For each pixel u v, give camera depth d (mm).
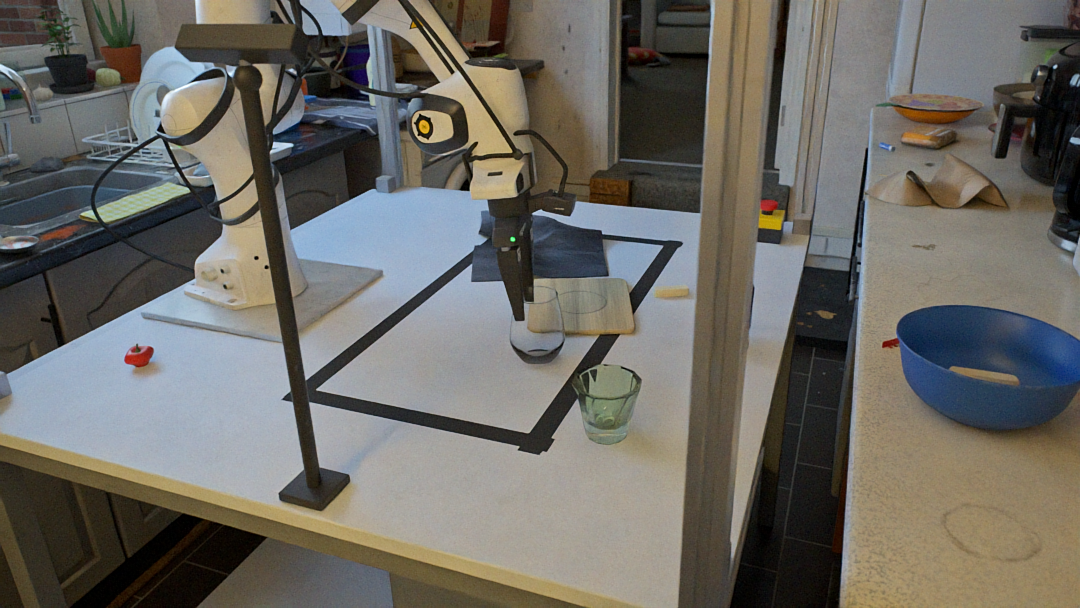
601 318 1345
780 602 1855
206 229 1909
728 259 620
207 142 1270
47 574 1253
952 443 877
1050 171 1691
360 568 1662
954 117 2266
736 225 598
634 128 4603
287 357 869
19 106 2057
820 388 2719
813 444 2423
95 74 2342
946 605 668
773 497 2025
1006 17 2397
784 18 7199
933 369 872
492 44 3589
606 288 1459
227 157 1306
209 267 1430
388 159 2086
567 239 1688
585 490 940
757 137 568
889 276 1303
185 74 2229
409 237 1757
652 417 1080
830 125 3360
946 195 1657
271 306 1412
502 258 1119
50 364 1255
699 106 5150
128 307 1727
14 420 1108
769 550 2012
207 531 2122
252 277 1400
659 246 1673
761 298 1424
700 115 4894
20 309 1497
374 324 1361
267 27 729
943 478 822
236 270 1398
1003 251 1393
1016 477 821
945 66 2504
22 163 2063
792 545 2026
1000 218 1551
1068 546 728
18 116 2038
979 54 2458
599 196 3729
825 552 2001
